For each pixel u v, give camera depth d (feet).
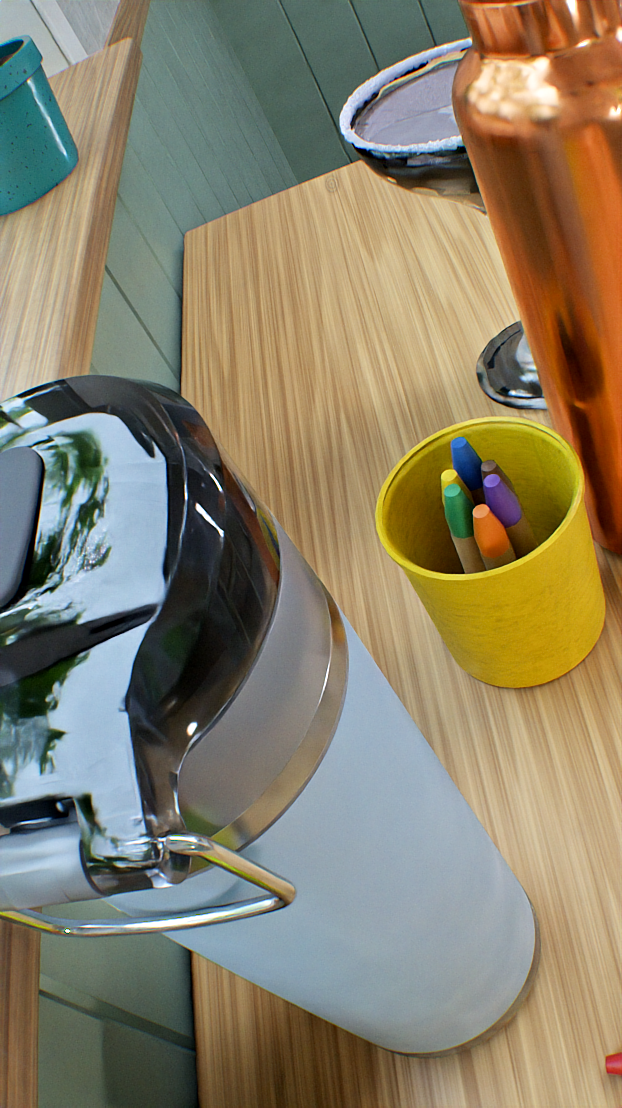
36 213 1.497
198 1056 1.114
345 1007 0.766
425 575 1.089
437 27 5.457
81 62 2.099
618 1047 0.939
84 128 1.707
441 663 1.347
